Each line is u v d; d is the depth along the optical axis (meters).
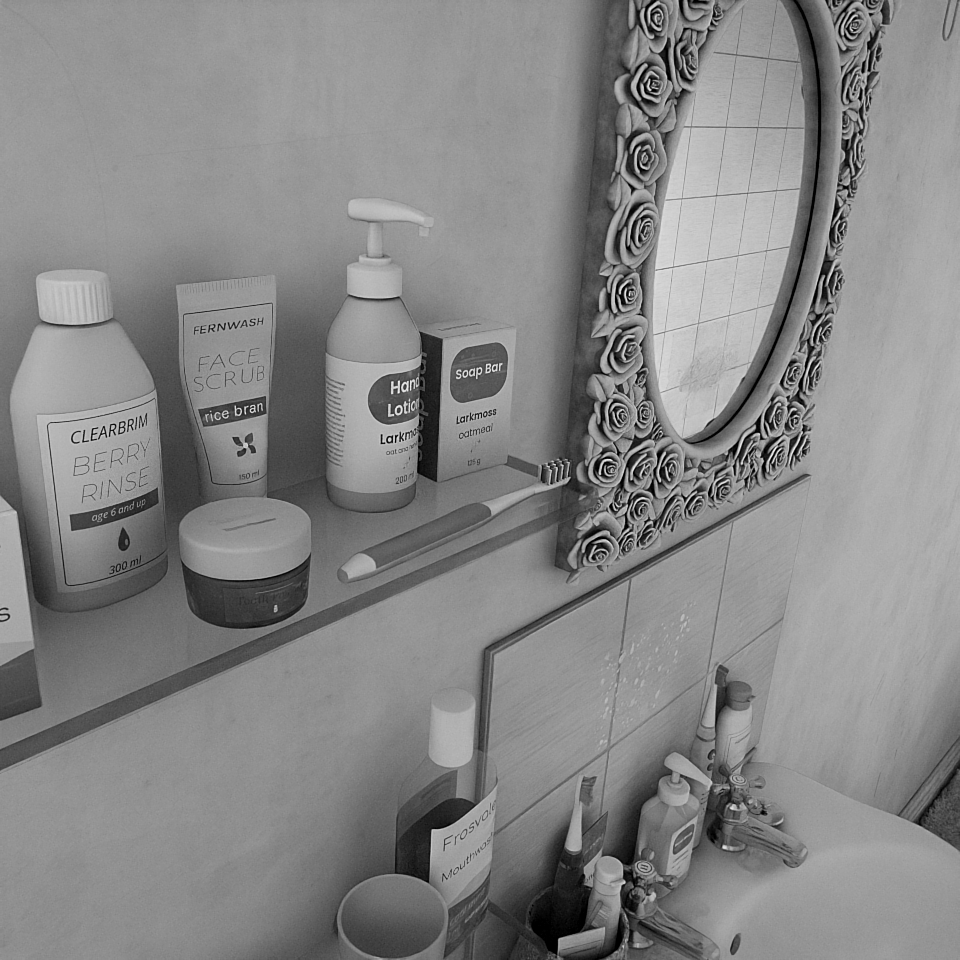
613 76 0.688
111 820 0.567
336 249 0.565
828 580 1.398
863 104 0.952
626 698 1.004
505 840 0.902
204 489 0.502
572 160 0.700
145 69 0.452
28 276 0.440
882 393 1.334
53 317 0.397
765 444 1.032
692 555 1.020
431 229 0.617
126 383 0.417
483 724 0.824
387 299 0.519
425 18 0.564
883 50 1.023
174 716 0.579
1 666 0.356
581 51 0.672
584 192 0.721
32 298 0.445
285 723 0.651
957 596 2.056
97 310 0.402
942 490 1.715
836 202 0.985
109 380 0.411
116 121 0.449
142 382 0.425
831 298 1.022
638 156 0.706
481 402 0.602
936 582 1.882
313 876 0.721
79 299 0.395
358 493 0.544
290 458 0.586
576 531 0.817
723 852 1.163
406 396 0.531
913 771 2.256
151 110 0.460
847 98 0.930
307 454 0.595
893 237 1.197
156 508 0.449
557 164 0.689
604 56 0.689
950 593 1.999
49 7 0.414
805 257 0.995
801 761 1.565
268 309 0.493
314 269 0.558
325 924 0.750
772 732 1.413
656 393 0.824
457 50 0.589
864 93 0.955
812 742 1.579
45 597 0.431
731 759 1.193
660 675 1.049
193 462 0.536
